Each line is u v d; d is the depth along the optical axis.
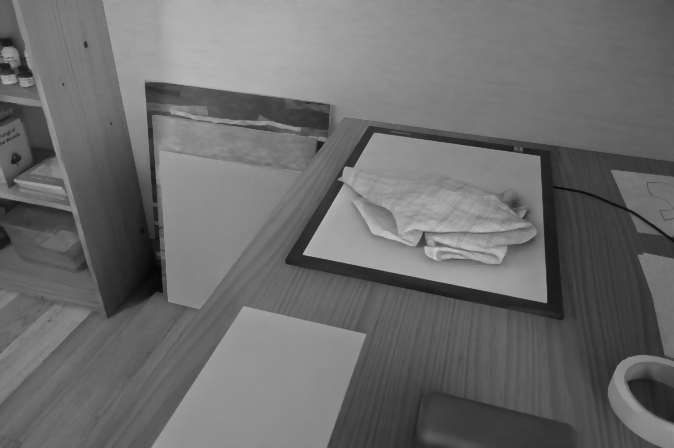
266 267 0.736
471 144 1.054
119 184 1.791
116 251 1.838
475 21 1.333
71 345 1.752
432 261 0.735
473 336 0.636
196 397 0.549
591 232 0.827
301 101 1.560
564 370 0.596
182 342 0.617
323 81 1.528
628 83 1.308
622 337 0.641
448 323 0.653
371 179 0.887
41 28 1.375
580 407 0.555
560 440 0.433
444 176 0.937
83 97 1.561
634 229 0.837
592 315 0.672
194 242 1.806
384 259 0.736
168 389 0.561
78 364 1.687
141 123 1.786
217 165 1.675
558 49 1.313
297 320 0.646
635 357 0.583
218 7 1.502
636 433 0.530
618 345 0.630
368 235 0.783
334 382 0.570
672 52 1.248
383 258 0.738
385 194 0.824
